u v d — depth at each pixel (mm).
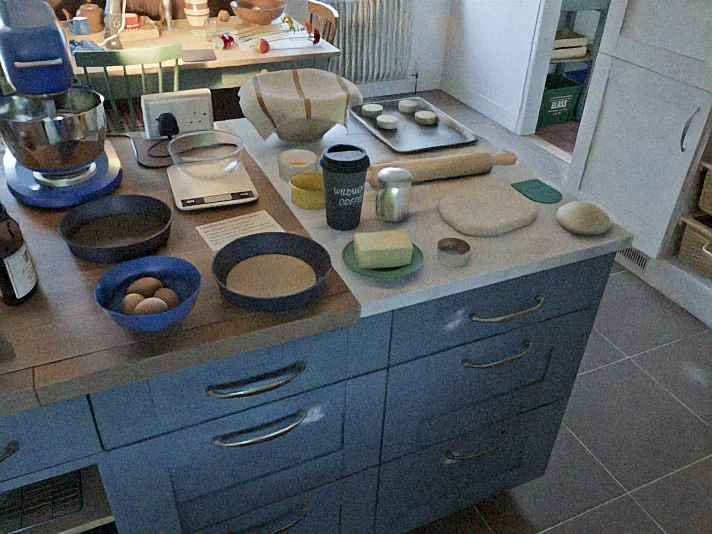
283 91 1554
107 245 1144
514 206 1290
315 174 1337
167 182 1374
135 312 913
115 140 1558
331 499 1341
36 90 1143
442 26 4634
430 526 1704
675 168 2421
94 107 1318
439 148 1587
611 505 1780
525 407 1479
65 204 1241
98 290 936
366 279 1089
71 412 929
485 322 1195
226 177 1365
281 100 1446
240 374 1033
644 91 2479
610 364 2279
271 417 1121
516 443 1570
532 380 1442
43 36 1108
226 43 2874
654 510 1771
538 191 1394
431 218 1280
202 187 1321
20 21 1146
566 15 4273
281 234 1136
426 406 1319
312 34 3203
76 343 924
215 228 1215
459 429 1408
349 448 1270
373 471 1352
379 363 1168
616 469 1886
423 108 1826
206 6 3233
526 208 1284
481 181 1434
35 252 1124
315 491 1300
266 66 2900
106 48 2817
